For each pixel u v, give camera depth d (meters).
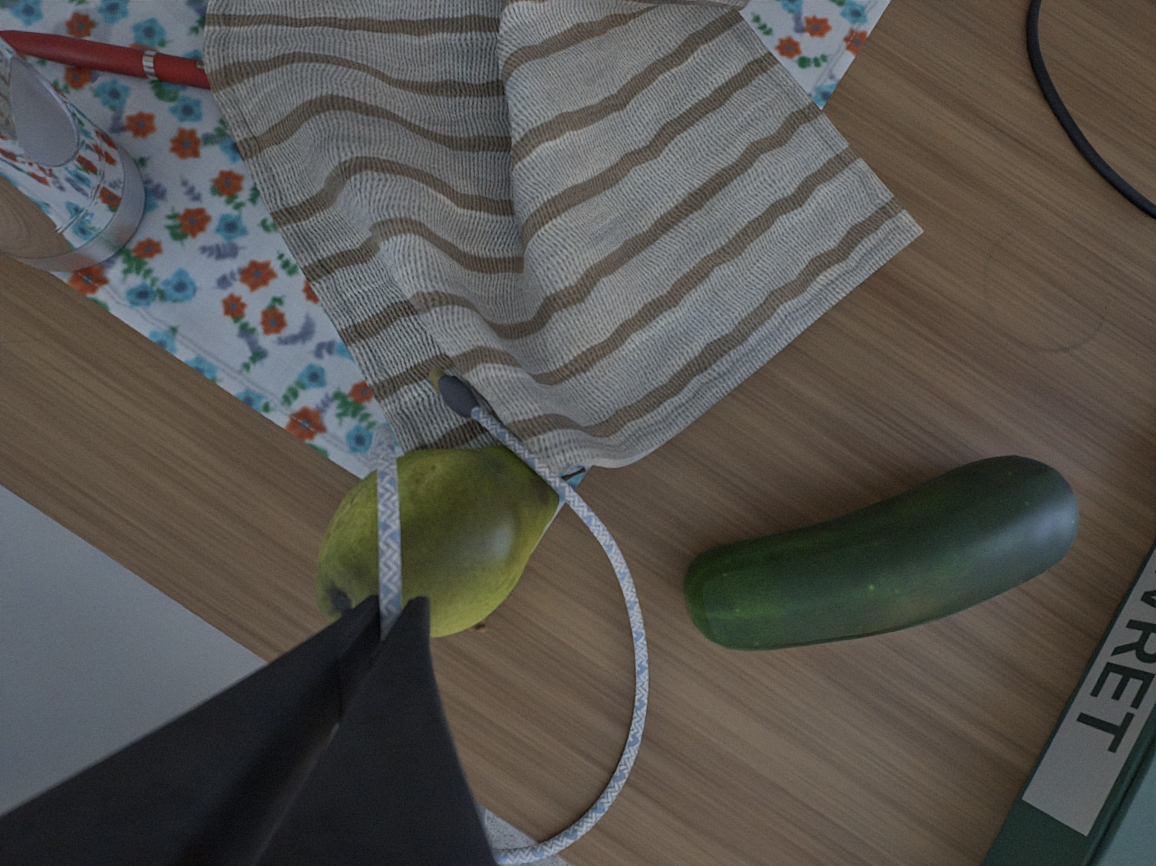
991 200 0.275
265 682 0.105
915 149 0.276
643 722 0.234
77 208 0.217
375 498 0.179
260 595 0.235
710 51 0.270
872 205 0.267
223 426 0.242
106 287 0.244
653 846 0.233
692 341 0.254
